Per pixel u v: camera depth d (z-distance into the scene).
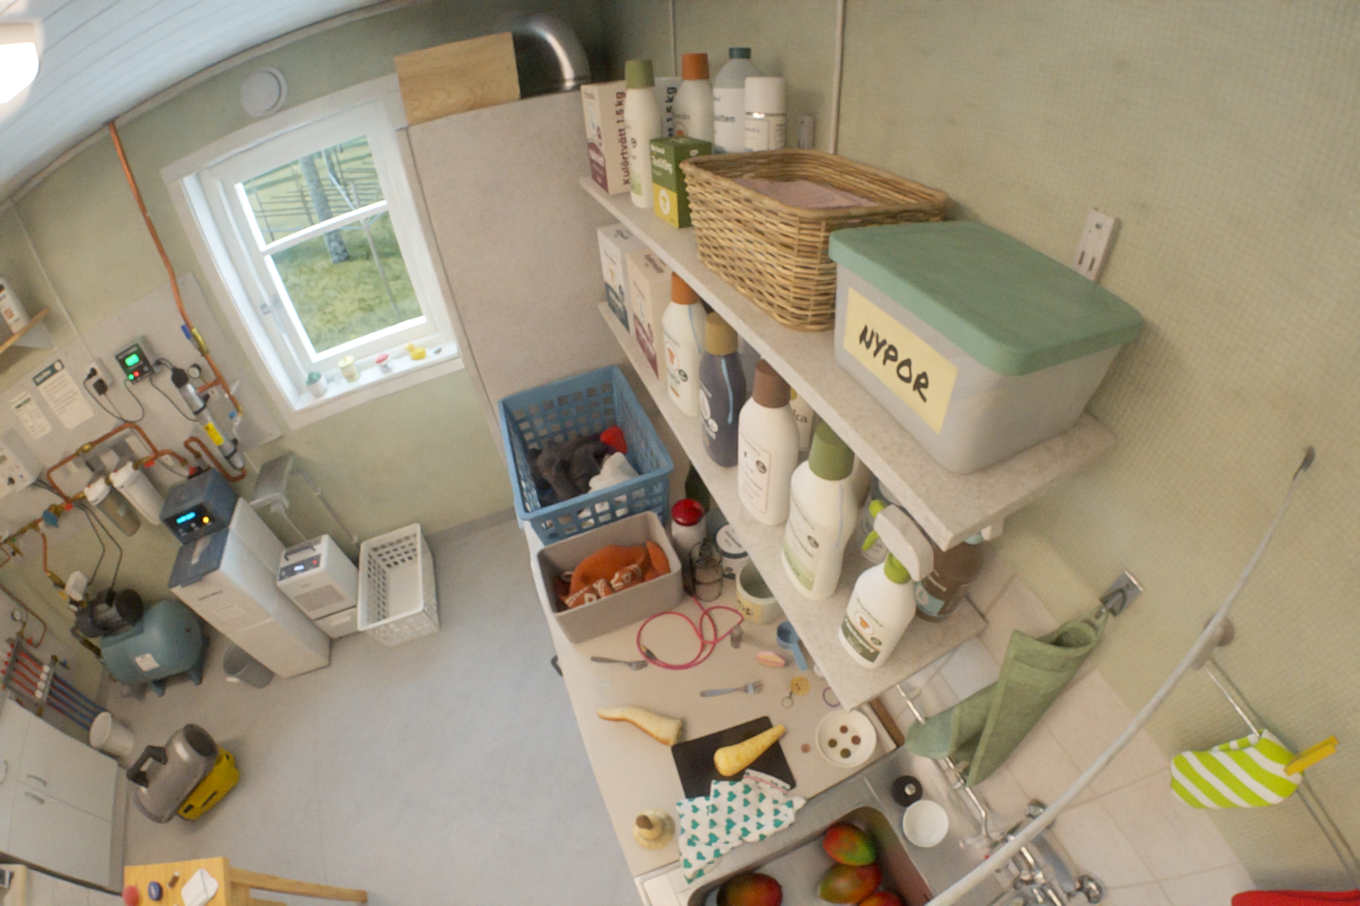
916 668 0.575
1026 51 0.311
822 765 0.890
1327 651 0.205
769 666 1.049
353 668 1.892
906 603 0.481
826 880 0.862
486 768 1.637
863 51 0.482
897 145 0.509
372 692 1.820
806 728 0.947
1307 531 0.222
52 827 0.662
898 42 0.431
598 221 1.181
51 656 1.144
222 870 0.699
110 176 0.748
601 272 1.279
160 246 0.962
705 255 0.591
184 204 0.961
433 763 1.630
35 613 1.154
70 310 0.866
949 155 0.449
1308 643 0.222
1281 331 0.214
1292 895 0.171
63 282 0.801
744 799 0.837
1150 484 0.360
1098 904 0.464
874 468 0.366
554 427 1.543
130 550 1.478
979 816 0.739
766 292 0.494
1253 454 0.259
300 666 1.789
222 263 1.174
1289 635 0.240
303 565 1.699
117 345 1.044
